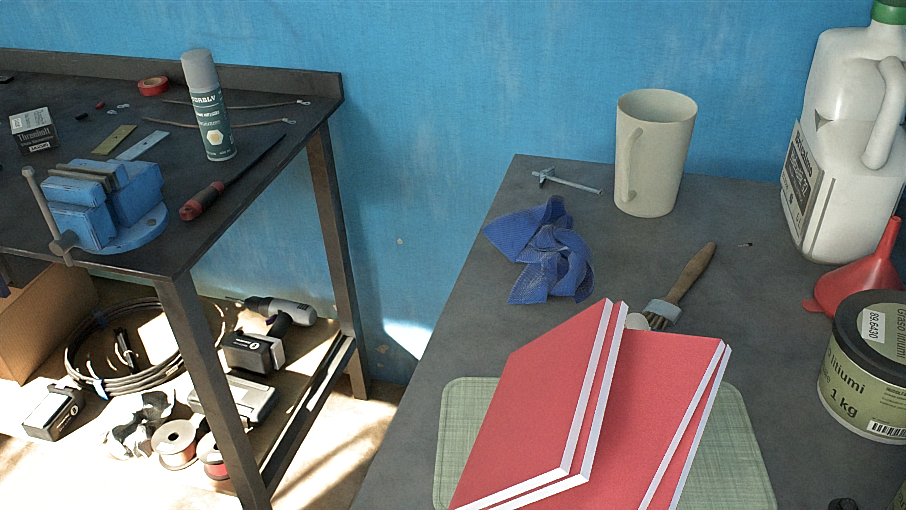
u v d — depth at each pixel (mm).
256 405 1525
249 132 1327
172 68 1504
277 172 1295
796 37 1136
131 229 1047
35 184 914
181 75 1508
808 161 902
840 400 703
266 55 1447
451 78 1359
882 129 792
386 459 706
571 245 897
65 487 1727
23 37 1604
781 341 812
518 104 1351
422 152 1480
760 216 1011
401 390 1941
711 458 686
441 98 1391
